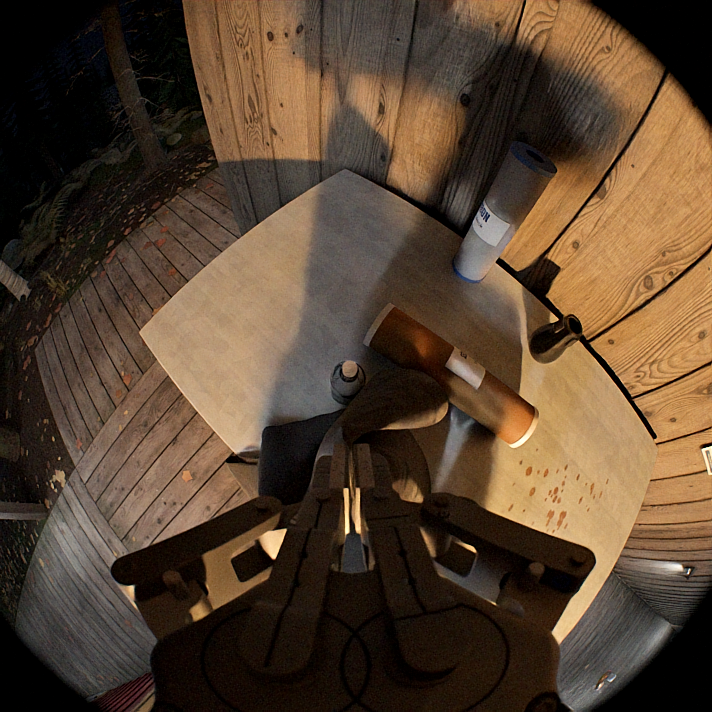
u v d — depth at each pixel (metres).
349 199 0.513
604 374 0.421
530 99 0.221
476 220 0.364
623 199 0.220
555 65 0.144
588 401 0.401
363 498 0.086
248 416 0.374
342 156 0.566
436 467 0.362
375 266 0.460
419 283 0.454
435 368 0.347
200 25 0.305
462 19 0.158
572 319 0.342
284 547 0.058
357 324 0.424
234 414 0.373
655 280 0.252
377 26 0.234
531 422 0.323
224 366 0.394
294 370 0.398
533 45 0.134
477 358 0.416
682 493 0.333
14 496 0.944
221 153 0.859
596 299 0.383
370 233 0.484
